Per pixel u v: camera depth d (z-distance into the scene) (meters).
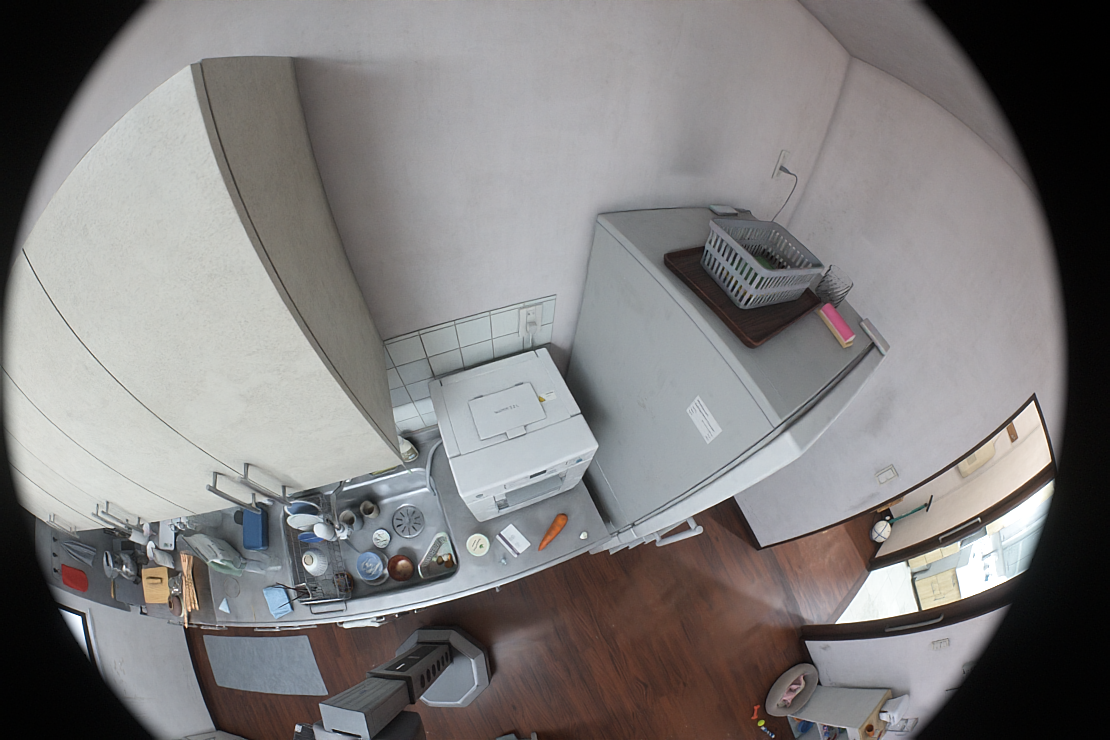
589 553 1.754
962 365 0.427
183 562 0.700
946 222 0.374
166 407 0.254
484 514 0.972
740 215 0.824
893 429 0.772
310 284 0.347
